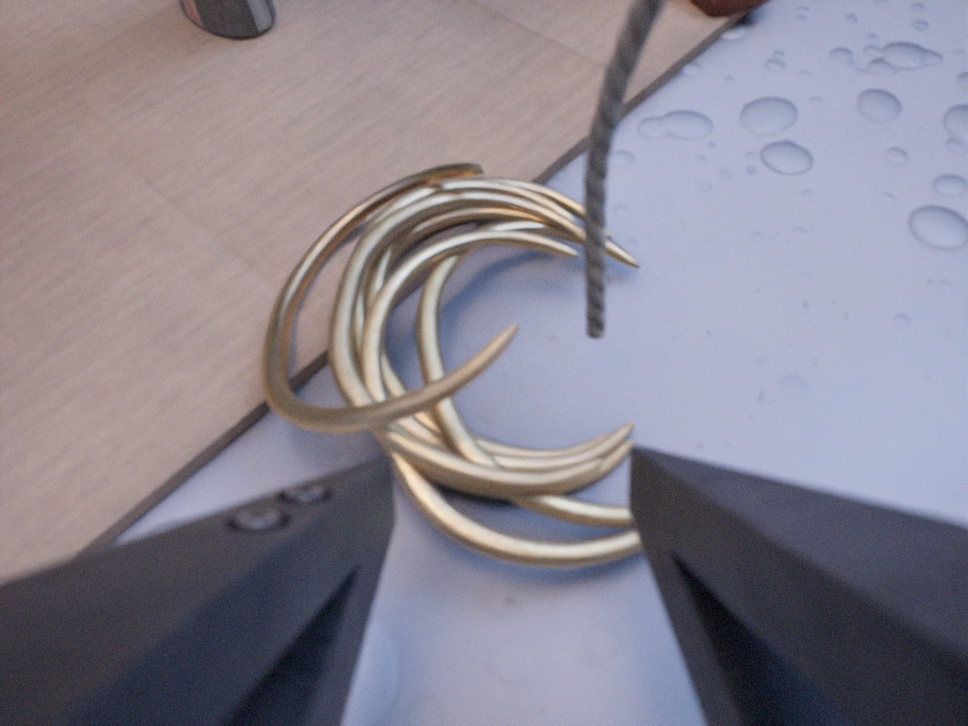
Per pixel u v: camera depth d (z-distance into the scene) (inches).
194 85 8.36
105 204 7.44
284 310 6.34
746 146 7.67
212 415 6.09
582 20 8.61
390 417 4.92
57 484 5.84
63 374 6.38
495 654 5.18
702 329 6.51
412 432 5.17
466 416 6.18
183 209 7.35
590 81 8.04
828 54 8.36
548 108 7.85
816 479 5.73
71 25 9.09
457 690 5.07
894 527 2.50
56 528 5.64
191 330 6.56
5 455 6.00
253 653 2.47
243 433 6.21
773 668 3.13
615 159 7.63
